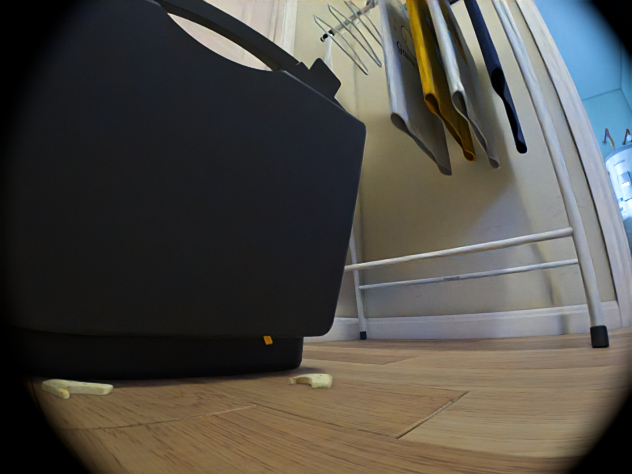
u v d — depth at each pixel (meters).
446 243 1.182
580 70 2.723
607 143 2.888
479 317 1.029
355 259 1.235
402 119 0.890
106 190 0.210
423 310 1.176
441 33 0.734
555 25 2.276
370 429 0.149
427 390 0.237
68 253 0.195
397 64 0.917
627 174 2.322
